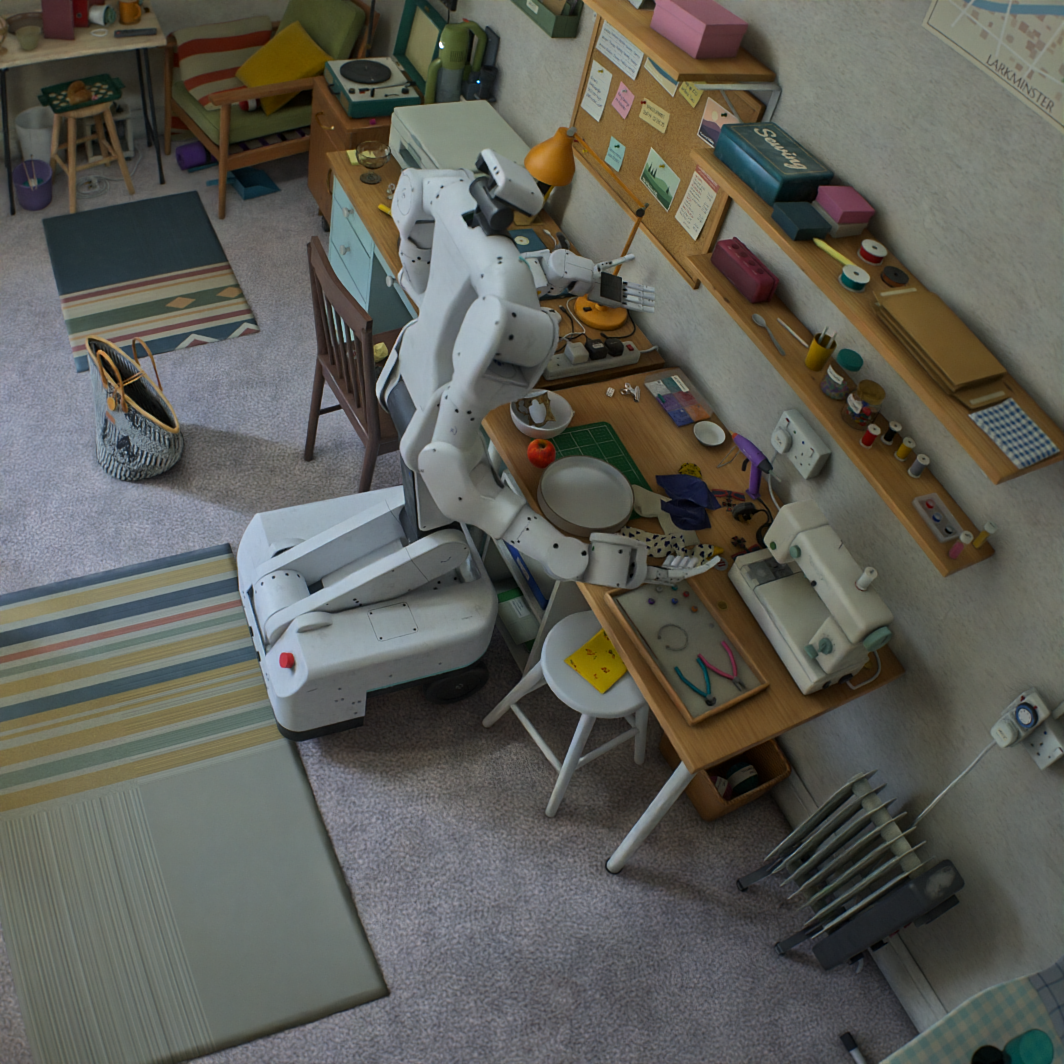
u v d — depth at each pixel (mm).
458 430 1724
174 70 3875
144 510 2869
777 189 1839
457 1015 2133
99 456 2940
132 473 2897
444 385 1888
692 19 1916
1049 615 1723
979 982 2071
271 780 2417
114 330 3327
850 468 2134
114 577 2694
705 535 2253
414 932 2245
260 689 2575
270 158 3799
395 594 2401
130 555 2757
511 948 2266
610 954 2300
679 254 2476
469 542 2564
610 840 2503
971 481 1830
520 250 2795
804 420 2228
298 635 2283
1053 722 1740
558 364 2483
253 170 4113
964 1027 1478
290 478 3064
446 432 1731
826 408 1975
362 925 2229
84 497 2851
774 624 2057
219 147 3616
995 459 1510
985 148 1593
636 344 2651
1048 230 1527
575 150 2776
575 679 2280
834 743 2405
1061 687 1727
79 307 3369
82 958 2014
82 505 2831
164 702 2486
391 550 2482
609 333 2658
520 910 2334
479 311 1625
